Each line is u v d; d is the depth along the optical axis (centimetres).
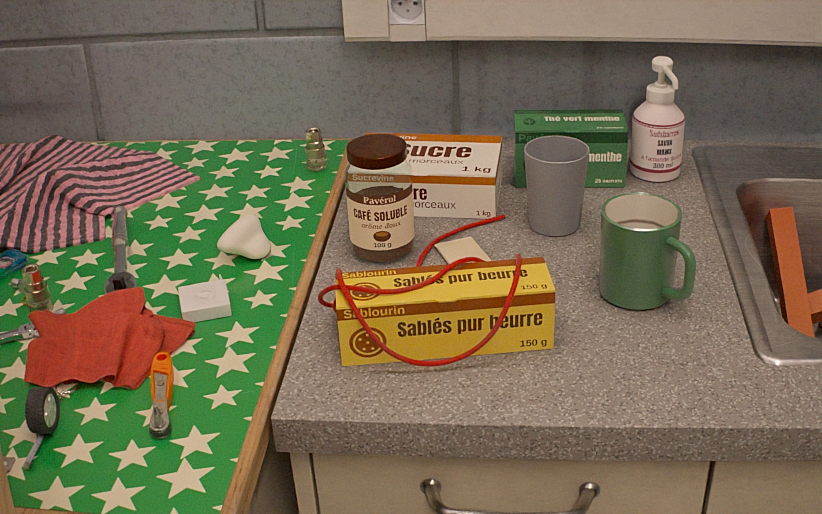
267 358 98.3
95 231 120.4
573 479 97.0
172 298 108.0
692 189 125.0
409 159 121.7
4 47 139.0
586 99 136.0
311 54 135.9
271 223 121.2
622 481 96.6
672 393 91.6
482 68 135.0
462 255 112.5
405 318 94.8
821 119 134.2
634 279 100.9
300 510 102.2
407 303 94.0
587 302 104.7
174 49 137.0
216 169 134.4
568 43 132.2
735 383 92.3
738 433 87.5
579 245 114.4
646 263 99.7
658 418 88.7
